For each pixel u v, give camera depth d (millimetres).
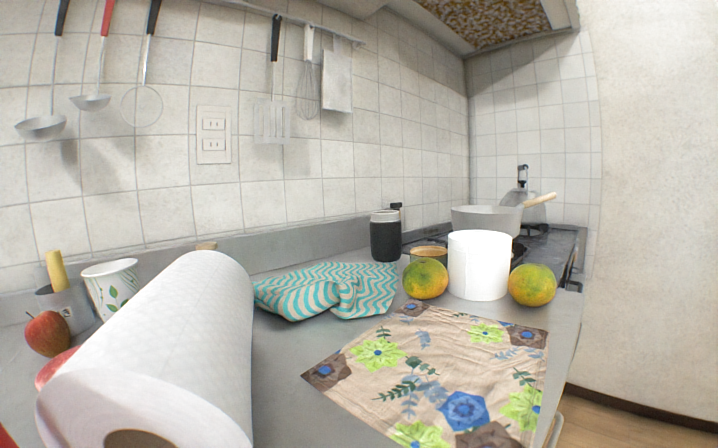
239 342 154
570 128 831
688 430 455
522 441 131
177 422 74
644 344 672
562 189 897
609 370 774
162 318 108
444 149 1024
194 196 415
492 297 369
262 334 286
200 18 353
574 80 776
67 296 188
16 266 165
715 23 330
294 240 573
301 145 578
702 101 451
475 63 1072
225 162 452
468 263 370
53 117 189
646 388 644
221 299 175
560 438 681
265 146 514
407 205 883
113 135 287
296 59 532
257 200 515
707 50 386
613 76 666
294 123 557
